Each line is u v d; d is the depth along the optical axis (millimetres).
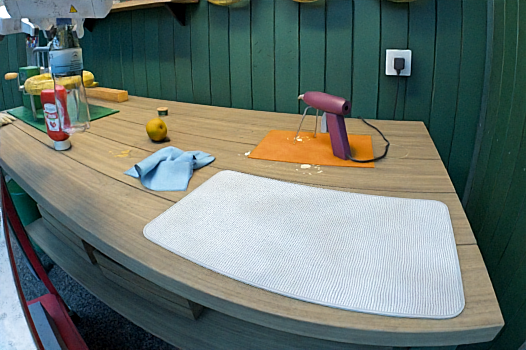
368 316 223
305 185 525
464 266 274
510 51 701
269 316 233
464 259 287
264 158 639
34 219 861
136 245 310
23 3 281
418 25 911
